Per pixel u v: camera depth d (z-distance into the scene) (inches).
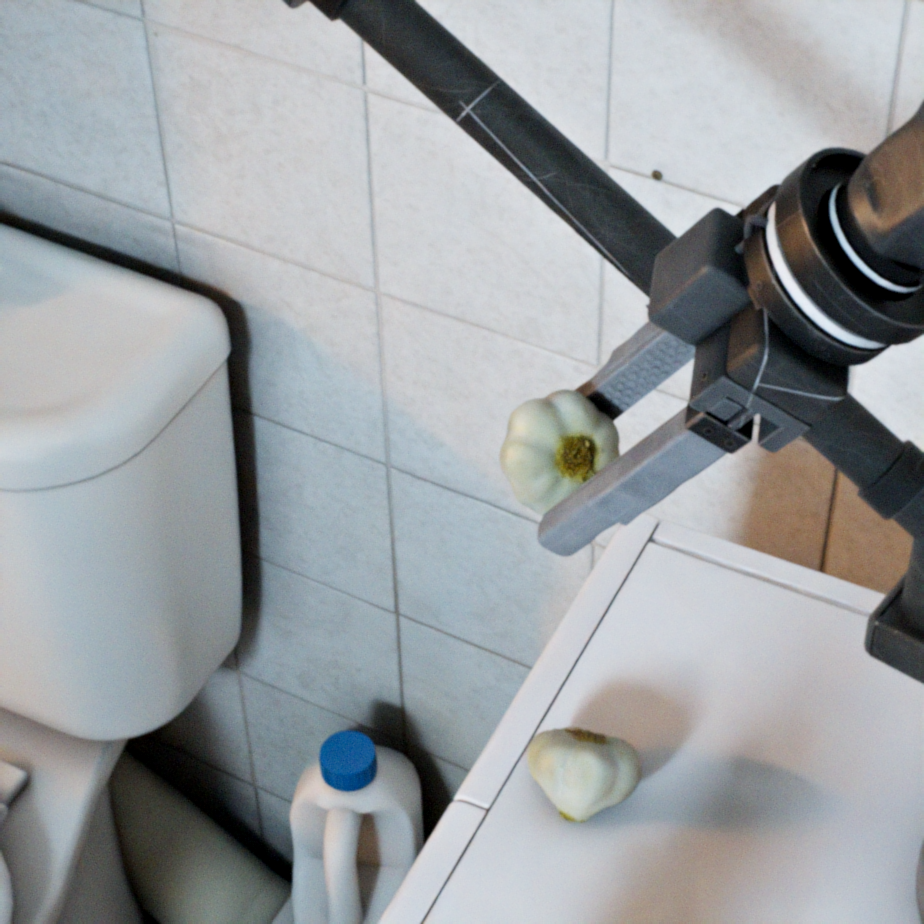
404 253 50.92
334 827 60.84
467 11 45.13
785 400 28.28
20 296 54.57
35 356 52.95
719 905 35.81
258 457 59.15
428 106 47.47
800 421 28.63
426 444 55.17
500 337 51.21
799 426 28.67
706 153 44.42
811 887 36.02
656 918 35.66
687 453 29.62
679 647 39.75
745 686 39.07
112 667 57.75
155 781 71.31
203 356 53.51
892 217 26.70
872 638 35.78
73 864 59.65
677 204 45.70
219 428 55.99
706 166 44.65
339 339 54.18
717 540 41.64
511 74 45.66
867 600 40.48
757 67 42.38
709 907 35.79
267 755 69.60
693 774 37.71
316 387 55.89
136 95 51.98
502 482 54.65
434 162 48.49
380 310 52.77
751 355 27.79
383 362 54.00
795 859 36.42
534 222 48.17
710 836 36.78
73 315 54.01
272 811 71.85
